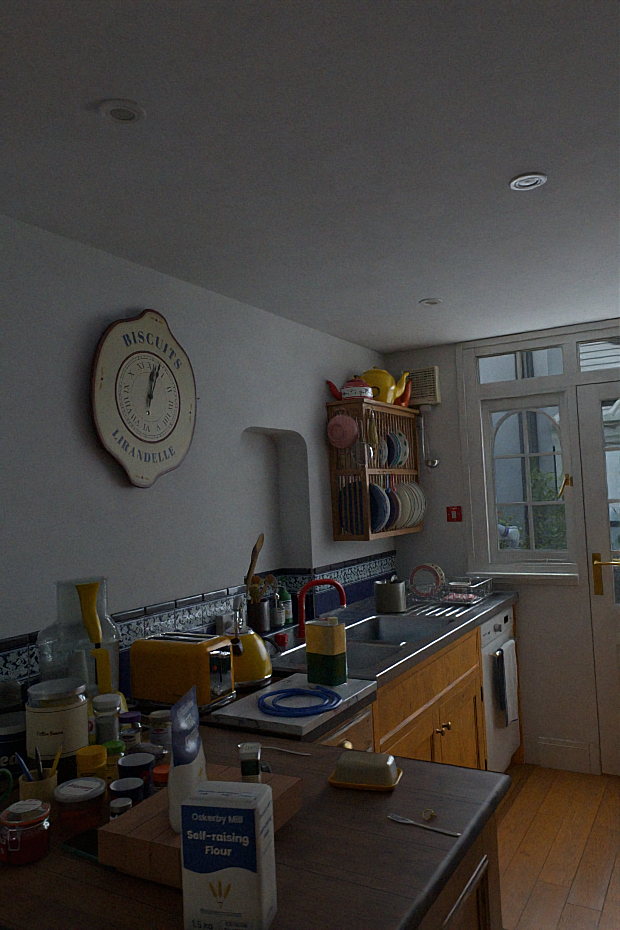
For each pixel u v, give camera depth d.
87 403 2.165
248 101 1.448
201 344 2.674
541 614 3.691
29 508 1.958
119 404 2.230
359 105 1.482
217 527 2.685
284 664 2.403
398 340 3.811
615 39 1.301
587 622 3.572
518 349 3.777
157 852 1.111
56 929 1.022
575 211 2.116
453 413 3.954
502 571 3.796
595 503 3.566
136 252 2.290
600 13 1.227
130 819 1.200
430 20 1.224
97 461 2.185
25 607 1.926
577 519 3.607
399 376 4.126
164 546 2.422
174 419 2.453
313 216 2.061
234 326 2.870
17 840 1.210
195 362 2.636
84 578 2.110
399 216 2.091
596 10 1.218
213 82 1.377
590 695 3.558
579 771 3.560
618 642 3.499
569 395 3.639
